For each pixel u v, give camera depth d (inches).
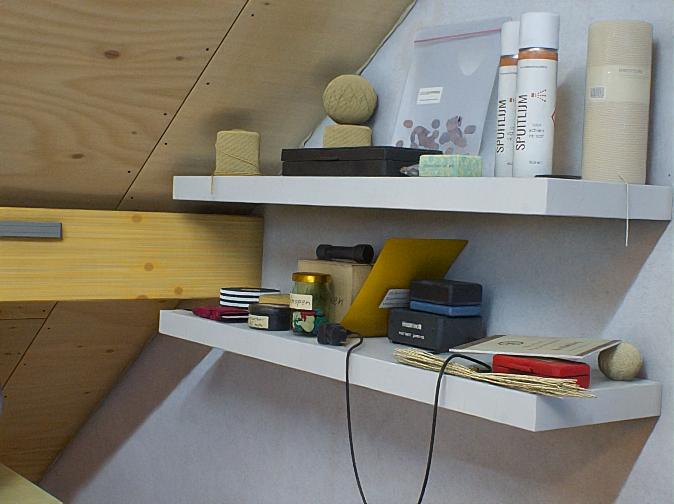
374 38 82.84
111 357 116.22
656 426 62.64
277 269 95.61
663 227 62.41
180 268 92.75
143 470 116.73
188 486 108.46
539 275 70.21
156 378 114.48
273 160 93.04
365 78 85.54
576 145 67.79
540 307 70.10
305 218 92.14
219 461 103.50
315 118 89.59
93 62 74.83
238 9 74.98
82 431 130.24
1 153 80.17
